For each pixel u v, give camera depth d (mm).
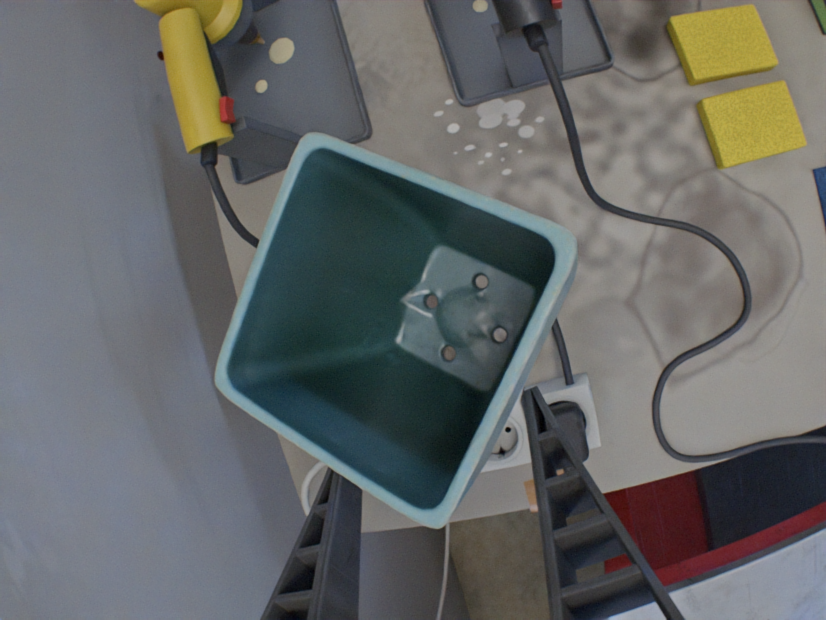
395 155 498
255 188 535
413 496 158
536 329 139
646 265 454
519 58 377
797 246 414
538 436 143
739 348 438
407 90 489
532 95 462
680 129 433
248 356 186
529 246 188
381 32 488
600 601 105
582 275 468
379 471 164
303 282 194
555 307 150
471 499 513
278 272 181
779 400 431
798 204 410
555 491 130
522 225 141
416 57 483
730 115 398
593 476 482
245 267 546
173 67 340
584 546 118
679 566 480
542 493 127
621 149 448
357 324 231
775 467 792
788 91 380
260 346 189
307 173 171
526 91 463
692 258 441
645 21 427
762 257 425
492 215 149
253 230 540
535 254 196
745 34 383
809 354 419
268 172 513
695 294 445
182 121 350
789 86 398
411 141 493
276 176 528
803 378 423
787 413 429
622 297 462
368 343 238
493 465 461
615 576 99
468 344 233
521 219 141
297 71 509
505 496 505
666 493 943
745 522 812
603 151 453
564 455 145
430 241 238
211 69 354
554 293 138
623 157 449
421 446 190
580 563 123
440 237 235
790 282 419
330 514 157
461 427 211
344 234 202
